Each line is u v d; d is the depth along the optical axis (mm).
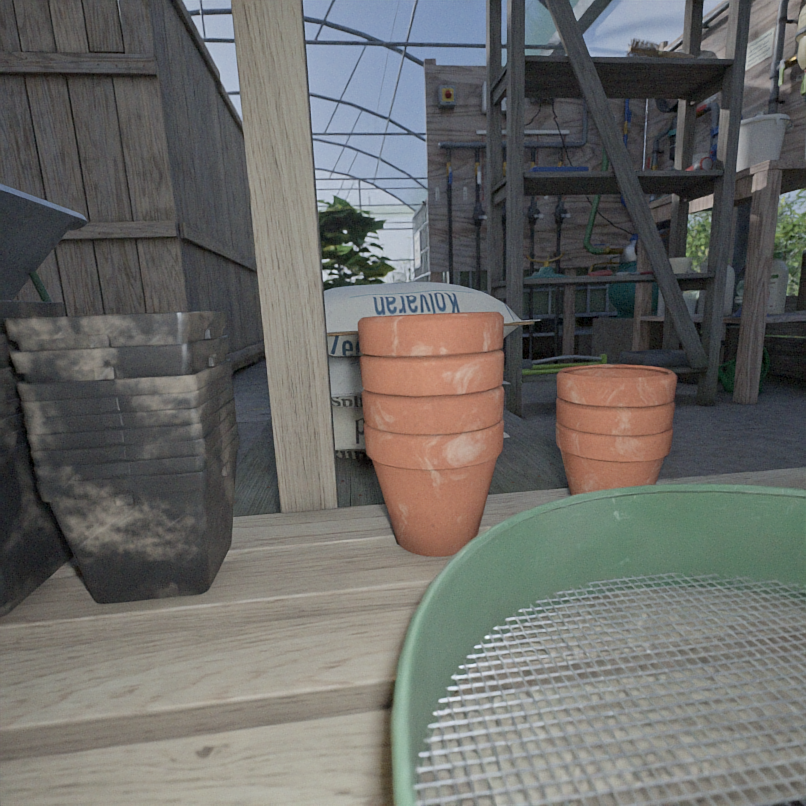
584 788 204
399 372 348
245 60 420
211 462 340
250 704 261
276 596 352
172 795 208
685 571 340
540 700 250
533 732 219
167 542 339
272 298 461
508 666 277
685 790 190
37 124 2087
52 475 313
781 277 1947
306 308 466
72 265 2210
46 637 335
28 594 363
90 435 311
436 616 229
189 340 318
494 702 250
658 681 245
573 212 2970
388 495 396
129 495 322
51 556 389
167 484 324
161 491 324
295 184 444
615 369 472
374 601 361
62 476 314
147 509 329
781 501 316
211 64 2976
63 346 302
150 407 313
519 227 1578
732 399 1889
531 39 4429
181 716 257
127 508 327
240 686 268
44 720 250
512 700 250
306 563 396
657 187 1768
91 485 318
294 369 476
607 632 299
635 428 393
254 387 2730
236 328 3326
